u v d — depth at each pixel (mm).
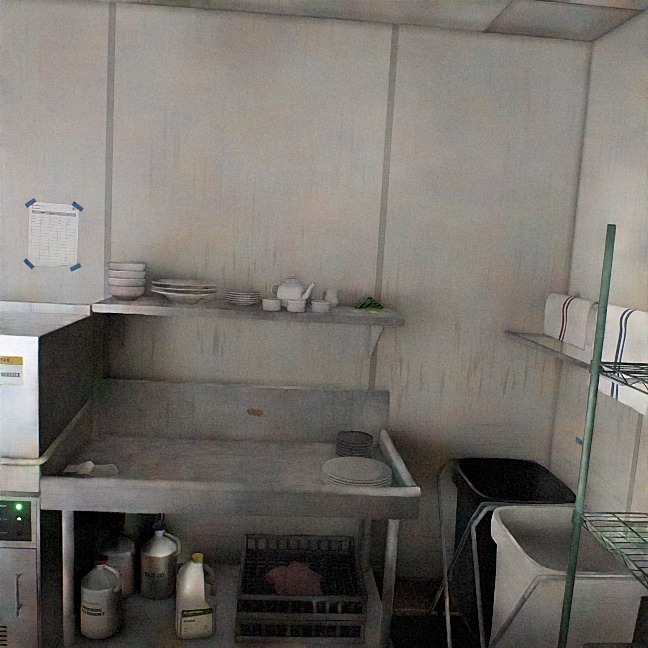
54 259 2776
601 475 2566
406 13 2601
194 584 2363
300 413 2890
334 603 2489
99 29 2663
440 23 2694
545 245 2915
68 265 2784
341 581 2830
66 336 2397
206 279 2833
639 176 2389
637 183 2401
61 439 2277
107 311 2465
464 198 2861
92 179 2743
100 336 2835
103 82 2693
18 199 2733
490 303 2934
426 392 2970
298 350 2903
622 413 2434
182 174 2766
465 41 2770
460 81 2791
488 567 2562
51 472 2295
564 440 2912
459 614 3071
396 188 2835
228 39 2703
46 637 2303
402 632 2924
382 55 2754
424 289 2905
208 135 2751
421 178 2837
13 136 2697
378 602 2704
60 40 2658
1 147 2700
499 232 2893
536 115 2833
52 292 2795
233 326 2869
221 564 2945
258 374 2906
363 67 2756
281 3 2568
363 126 2790
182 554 2997
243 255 2830
